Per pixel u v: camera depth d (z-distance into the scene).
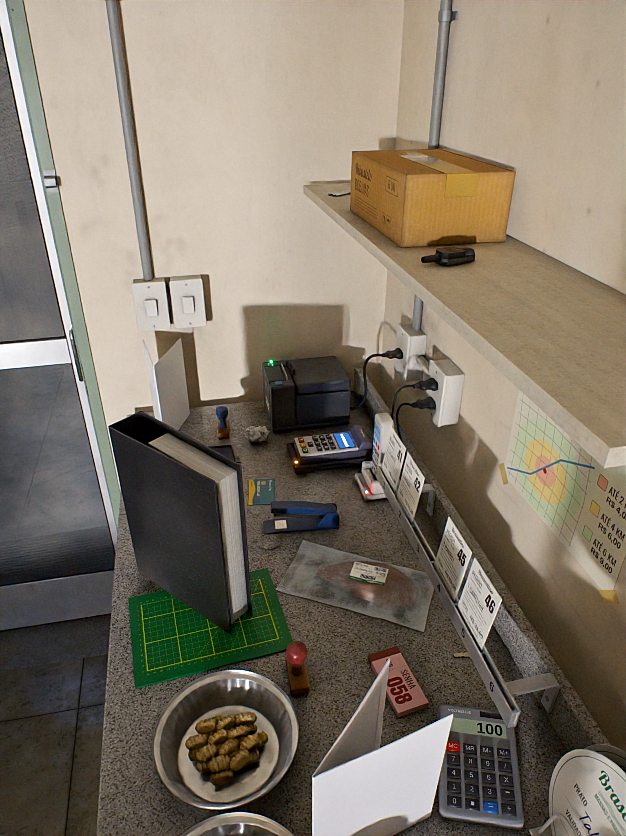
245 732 0.769
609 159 0.706
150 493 0.900
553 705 0.796
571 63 0.749
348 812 0.611
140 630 0.941
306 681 0.850
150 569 1.014
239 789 0.736
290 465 1.333
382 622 0.962
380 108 1.322
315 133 1.319
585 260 0.772
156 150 1.266
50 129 1.203
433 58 1.127
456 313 0.648
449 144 1.107
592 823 0.615
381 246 0.879
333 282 1.507
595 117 0.720
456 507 1.266
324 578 1.025
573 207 0.782
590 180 0.743
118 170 1.270
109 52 1.158
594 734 0.725
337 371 1.446
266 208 1.379
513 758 0.753
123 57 1.155
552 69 0.788
